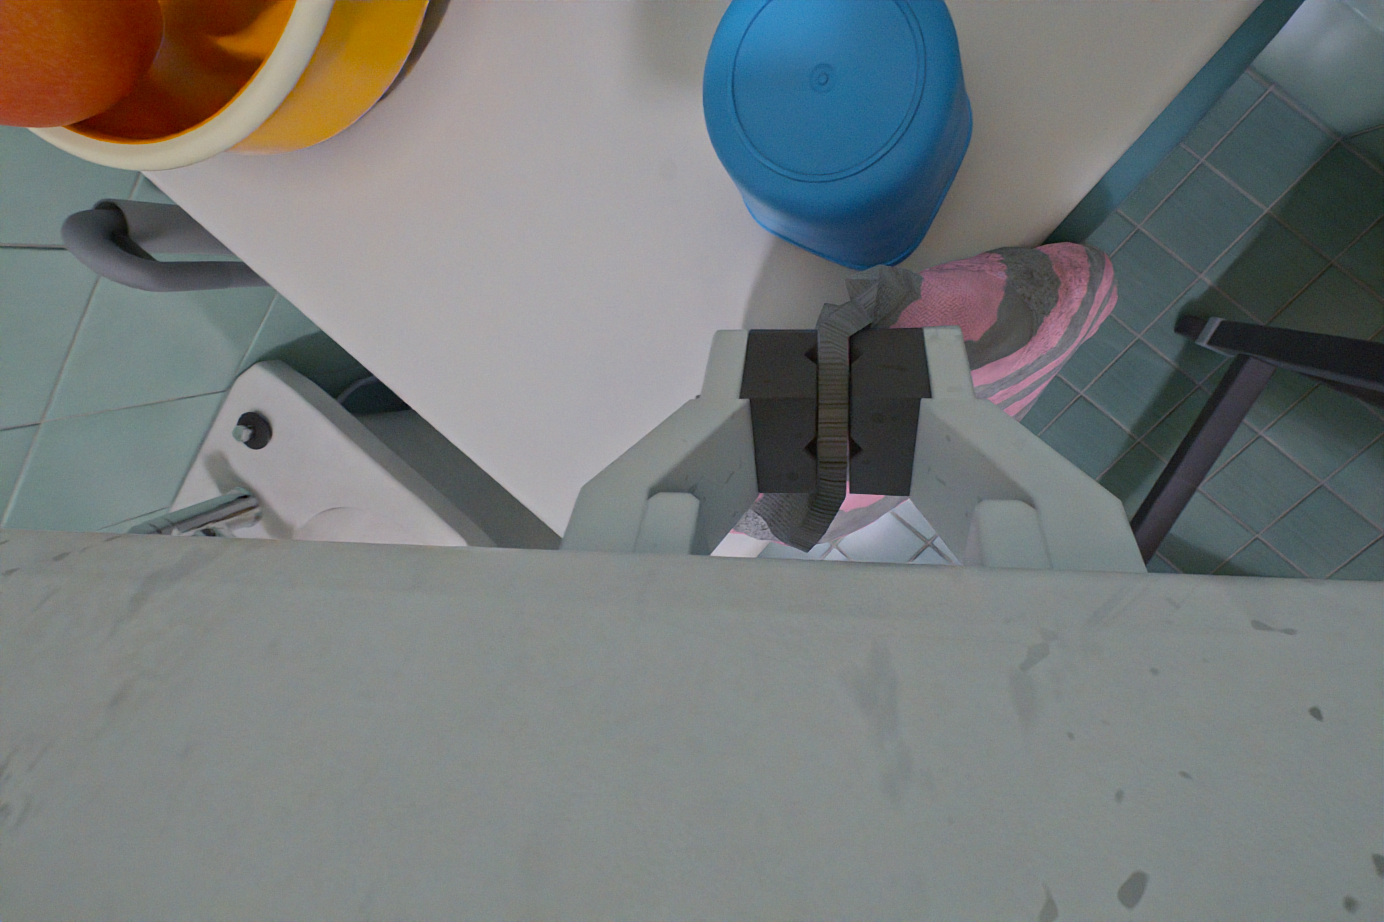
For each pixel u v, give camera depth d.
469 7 0.251
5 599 0.066
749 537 0.267
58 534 0.074
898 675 0.051
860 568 0.059
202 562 0.067
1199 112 0.349
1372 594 0.052
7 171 0.510
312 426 0.851
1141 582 0.055
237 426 0.844
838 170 0.139
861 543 1.137
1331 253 0.902
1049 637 0.051
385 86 0.246
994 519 0.069
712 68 0.142
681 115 0.241
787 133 0.140
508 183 0.261
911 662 0.051
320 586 0.063
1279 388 0.947
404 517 0.846
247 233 0.294
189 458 0.904
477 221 0.267
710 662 0.053
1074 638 0.051
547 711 0.052
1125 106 0.209
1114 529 0.067
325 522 0.935
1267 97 0.884
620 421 0.270
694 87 0.238
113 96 0.218
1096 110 0.211
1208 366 0.963
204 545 0.069
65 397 0.685
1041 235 0.222
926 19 0.130
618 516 0.075
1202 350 0.960
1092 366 0.998
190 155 0.216
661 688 0.052
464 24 0.253
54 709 0.057
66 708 0.057
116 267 0.510
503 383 0.279
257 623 0.061
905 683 0.050
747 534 0.260
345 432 0.848
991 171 0.221
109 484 0.818
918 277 0.121
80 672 0.059
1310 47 0.776
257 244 0.294
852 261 0.218
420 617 0.059
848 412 0.103
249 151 0.252
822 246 0.200
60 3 0.188
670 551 0.071
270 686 0.056
